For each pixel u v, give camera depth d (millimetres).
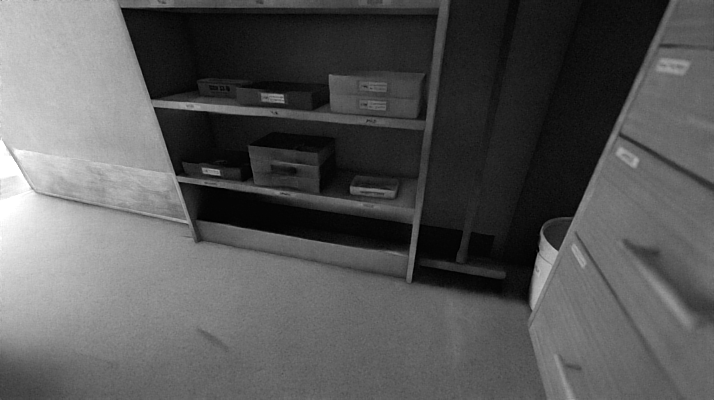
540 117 886
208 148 1182
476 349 816
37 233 1239
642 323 389
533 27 787
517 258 1114
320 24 904
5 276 1022
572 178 928
